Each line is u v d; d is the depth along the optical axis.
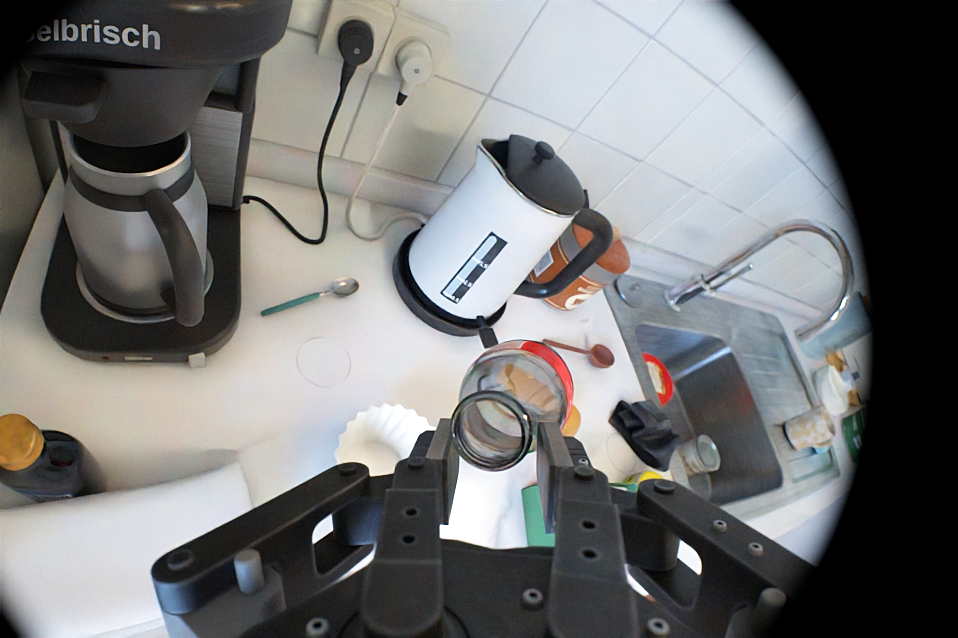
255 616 0.073
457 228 0.474
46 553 0.247
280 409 0.430
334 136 0.543
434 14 0.417
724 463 0.871
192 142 0.381
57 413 0.345
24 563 0.236
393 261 0.586
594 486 0.099
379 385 0.489
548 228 0.434
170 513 0.305
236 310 0.424
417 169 0.608
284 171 0.564
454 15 0.420
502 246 0.453
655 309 0.817
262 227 0.531
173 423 0.383
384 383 0.493
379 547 0.074
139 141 0.237
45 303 0.349
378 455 0.447
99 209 0.279
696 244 0.849
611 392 0.646
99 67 0.172
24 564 0.235
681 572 0.091
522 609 0.064
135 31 0.153
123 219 0.286
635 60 0.477
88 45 0.152
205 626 0.070
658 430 0.594
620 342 0.717
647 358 0.821
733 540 0.073
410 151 0.579
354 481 0.108
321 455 0.424
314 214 0.576
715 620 0.071
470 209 0.454
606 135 0.581
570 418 0.506
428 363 0.532
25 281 0.382
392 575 0.063
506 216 0.430
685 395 0.977
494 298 0.524
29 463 0.223
